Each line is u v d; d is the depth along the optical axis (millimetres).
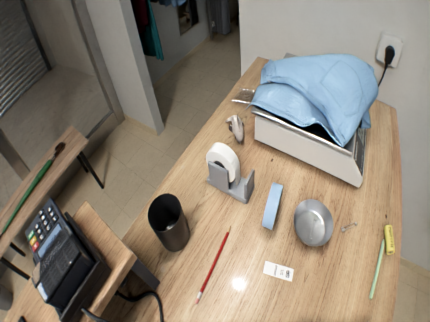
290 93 550
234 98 805
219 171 522
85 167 1918
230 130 672
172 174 627
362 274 397
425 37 483
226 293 425
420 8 447
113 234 324
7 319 226
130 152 2046
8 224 1105
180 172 628
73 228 294
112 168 1950
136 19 1555
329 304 378
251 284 431
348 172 509
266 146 650
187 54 2992
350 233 459
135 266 351
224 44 3206
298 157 591
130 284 449
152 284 420
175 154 1962
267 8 818
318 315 370
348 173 510
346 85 480
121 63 1737
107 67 1933
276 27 849
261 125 607
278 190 455
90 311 251
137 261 353
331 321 357
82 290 237
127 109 2206
